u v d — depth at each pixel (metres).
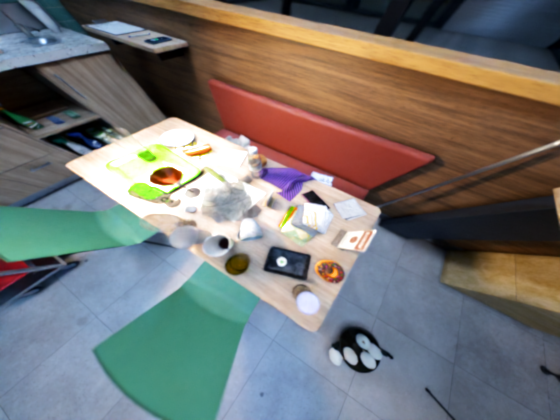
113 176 0.610
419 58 0.422
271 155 1.100
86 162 0.639
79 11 0.969
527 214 0.582
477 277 0.960
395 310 1.006
